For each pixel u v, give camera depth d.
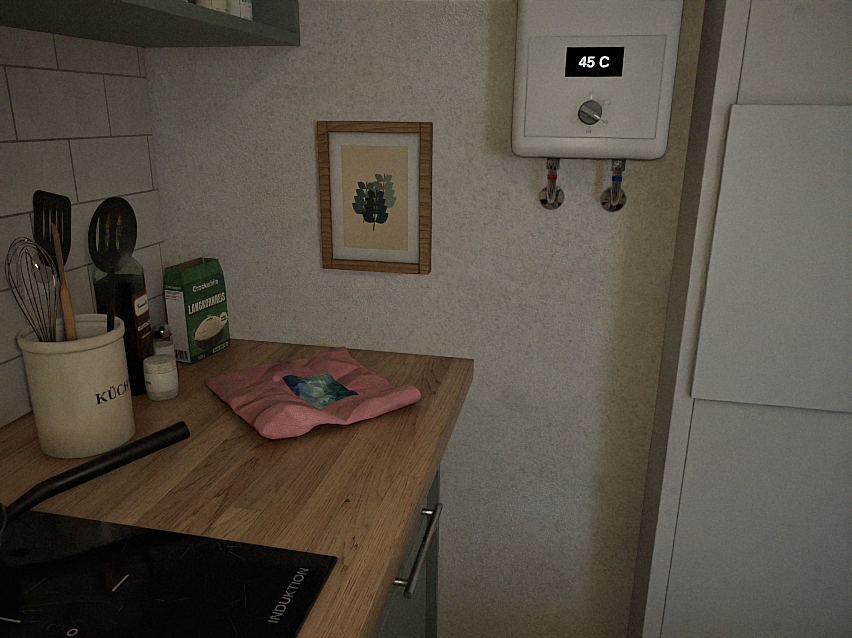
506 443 1.256
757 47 0.840
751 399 0.959
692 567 1.072
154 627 0.569
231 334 1.315
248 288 1.277
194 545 0.677
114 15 0.777
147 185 1.218
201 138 1.207
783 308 0.913
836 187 0.855
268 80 1.149
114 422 0.870
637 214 1.084
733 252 0.905
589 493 1.249
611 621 1.321
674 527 1.058
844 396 0.930
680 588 1.087
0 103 0.895
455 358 1.217
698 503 1.037
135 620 0.576
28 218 0.955
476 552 1.342
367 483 0.804
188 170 1.231
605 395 1.186
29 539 0.683
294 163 1.183
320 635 0.570
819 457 0.975
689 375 0.981
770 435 0.981
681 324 0.973
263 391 1.005
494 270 1.162
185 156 1.224
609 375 1.174
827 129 0.838
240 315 1.298
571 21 0.930
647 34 0.915
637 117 0.946
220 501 0.764
